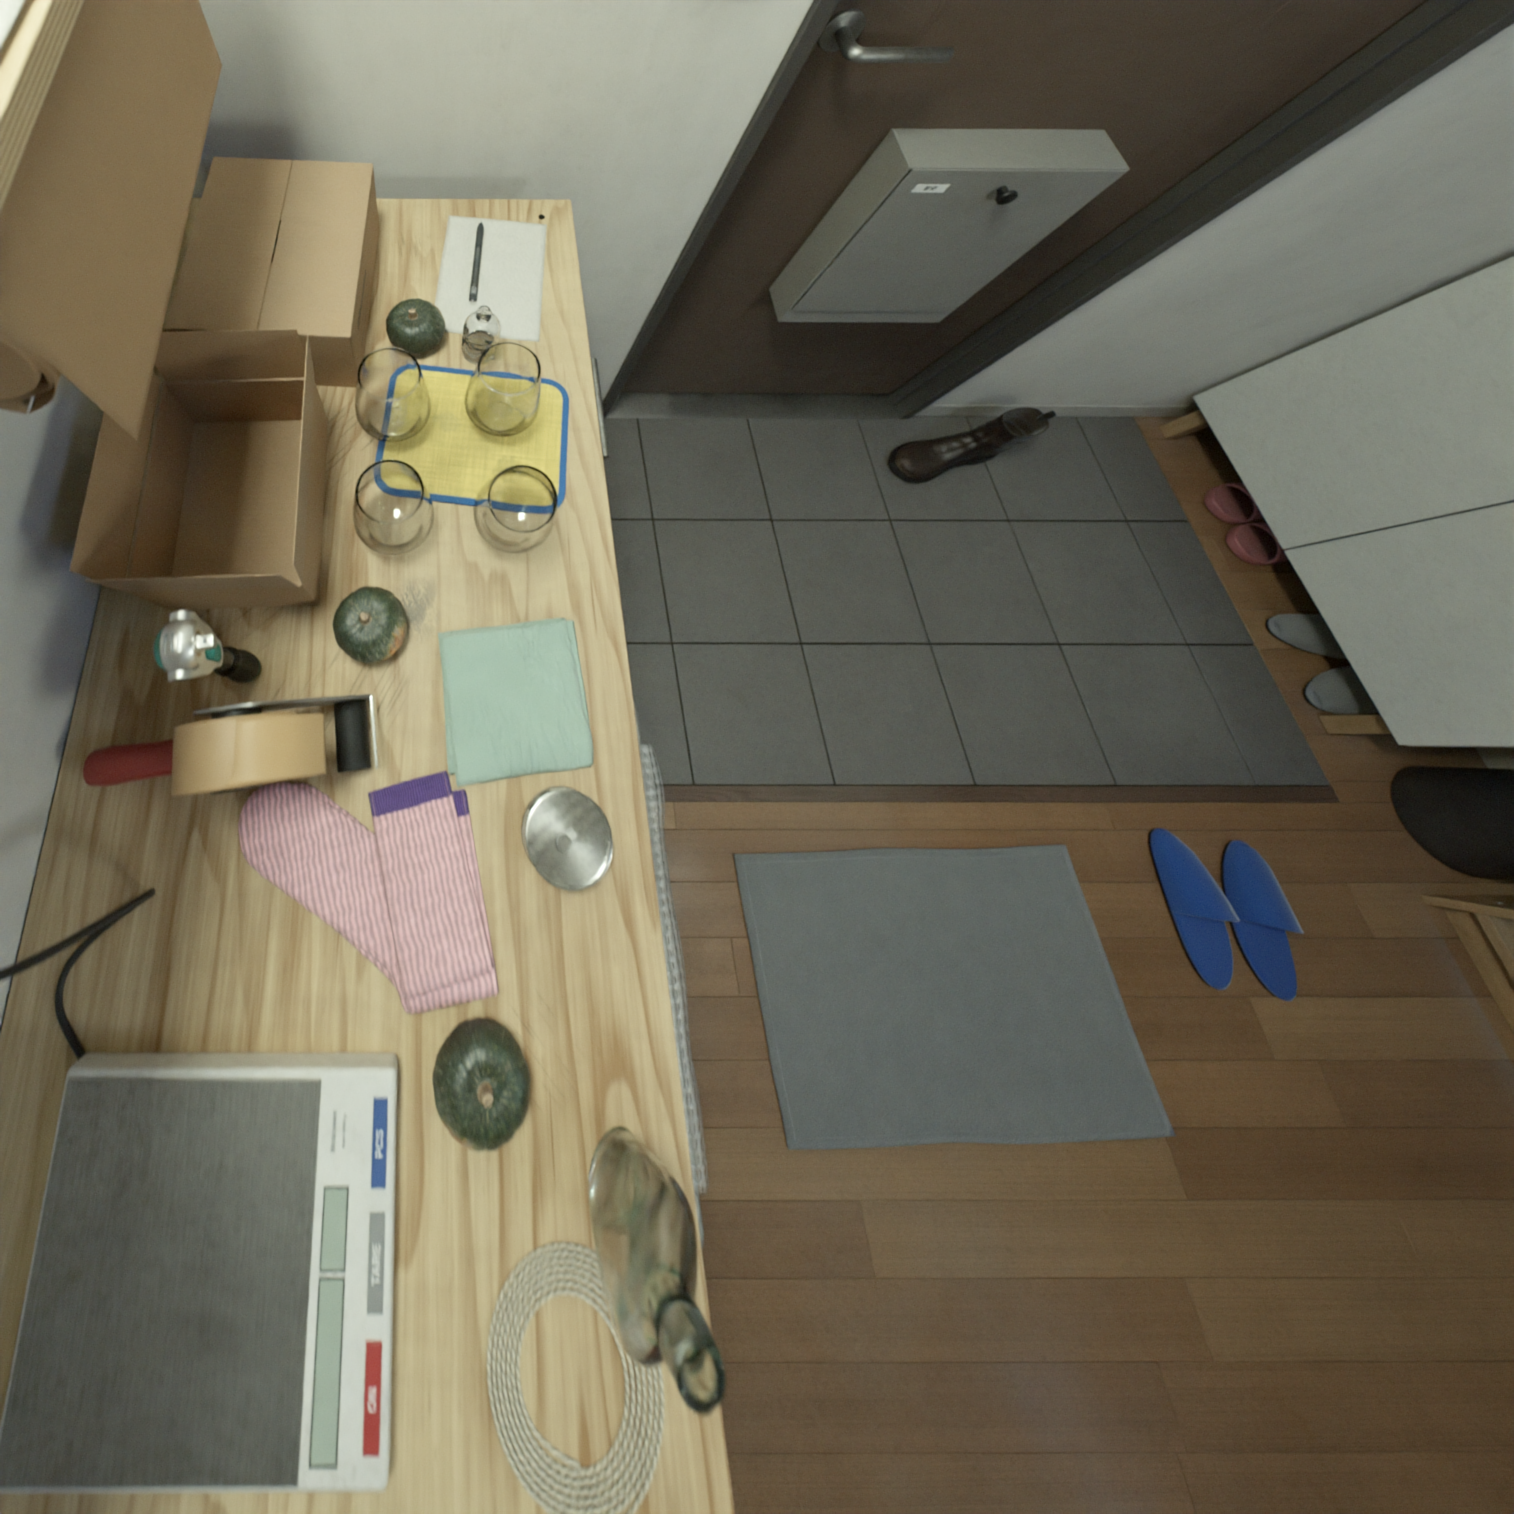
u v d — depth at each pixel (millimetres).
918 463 1598
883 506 1602
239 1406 404
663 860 1274
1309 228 1078
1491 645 1143
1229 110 943
